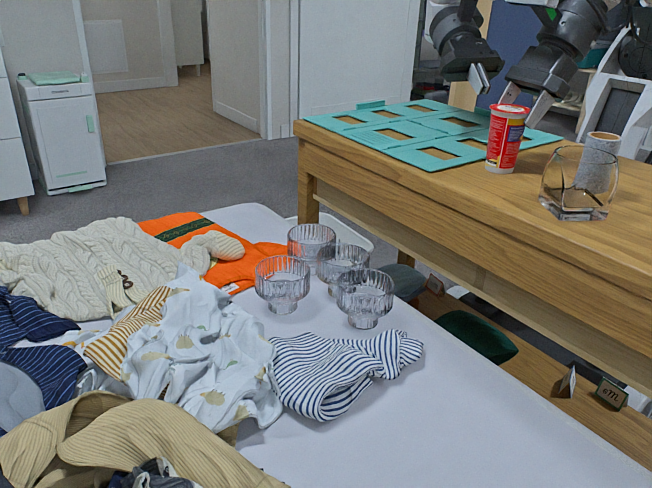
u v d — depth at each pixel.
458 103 3.885
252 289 0.881
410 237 1.035
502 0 3.816
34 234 2.272
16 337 0.742
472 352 0.762
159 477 0.479
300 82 3.545
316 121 1.193
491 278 0.894
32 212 2.463
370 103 1.313
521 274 0.809
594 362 0.774
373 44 3.778
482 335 1.173
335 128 1.147
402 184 0.972
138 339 0.655
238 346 0.679
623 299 0.687
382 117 1.242
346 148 1.082
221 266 0.930
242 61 3.635
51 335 0.752
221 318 0.736
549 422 0.643
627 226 0.767
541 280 0.783
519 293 0.854
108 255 0.923
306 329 0.790
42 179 2.646
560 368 1.250
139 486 0.443
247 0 3.386
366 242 1.790
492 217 0.823
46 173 2.550
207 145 3.423
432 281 1.525
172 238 1.019
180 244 0.999
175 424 0.524
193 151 3.309
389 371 0.694
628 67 1.231
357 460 0.585
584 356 0.785
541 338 1.428
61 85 2.436
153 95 4.601
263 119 3.520
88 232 0.991
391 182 1.001
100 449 0.501
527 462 0.590
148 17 4.607
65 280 0.856
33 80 2.421
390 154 1.006
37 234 2.273
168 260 0.898
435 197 0.912
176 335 0.658
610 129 1.253
